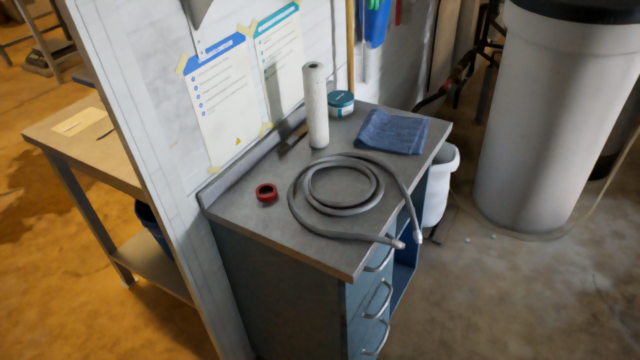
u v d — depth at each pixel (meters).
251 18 1.026
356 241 0.955
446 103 2.991
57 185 2.544
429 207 1.949
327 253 0.934
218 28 0.943
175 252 1.089
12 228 2.283
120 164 1.234
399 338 1.675
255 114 1.148
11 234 2.249
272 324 1.304
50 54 3.438
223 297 1.288
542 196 1.869
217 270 1.220
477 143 2.613
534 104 1.634
